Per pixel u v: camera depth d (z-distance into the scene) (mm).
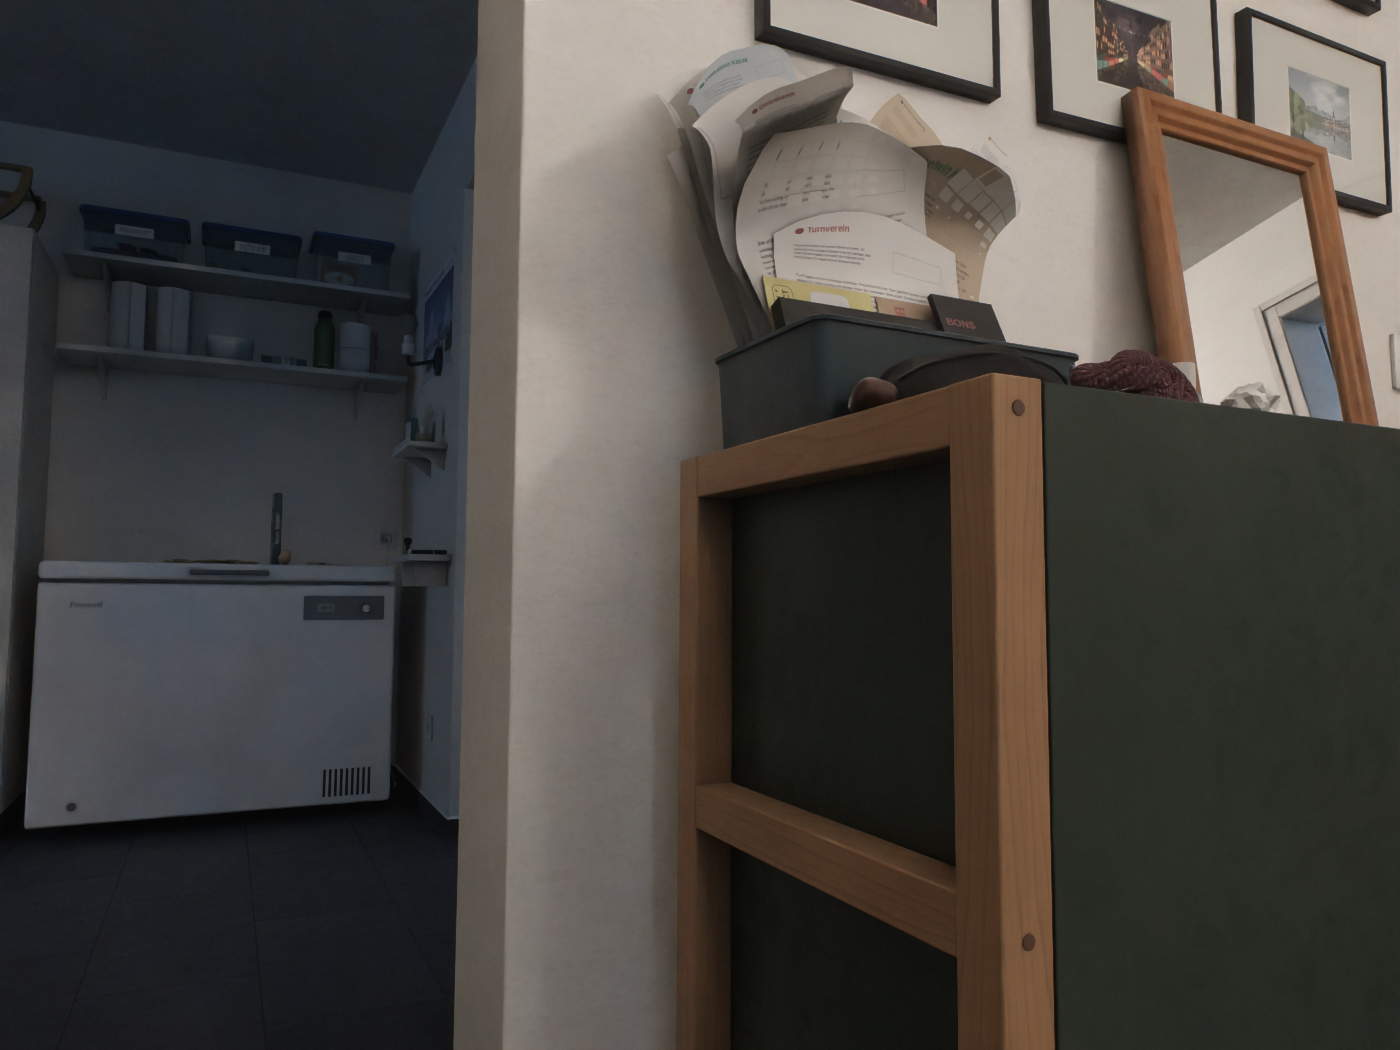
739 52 859
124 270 3533
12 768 3117
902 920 576
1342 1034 615
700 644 841
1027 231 1198
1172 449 583
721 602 853
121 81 3263
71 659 3016
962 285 972
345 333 3776
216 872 2653
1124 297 1264
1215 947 571
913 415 585
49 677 2987
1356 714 643
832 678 714
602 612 927
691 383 984
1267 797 599
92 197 3650
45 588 2998
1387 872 646
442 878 2611
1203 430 596
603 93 963
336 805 3493
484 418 1014
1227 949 575
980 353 705
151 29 2960
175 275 3585
